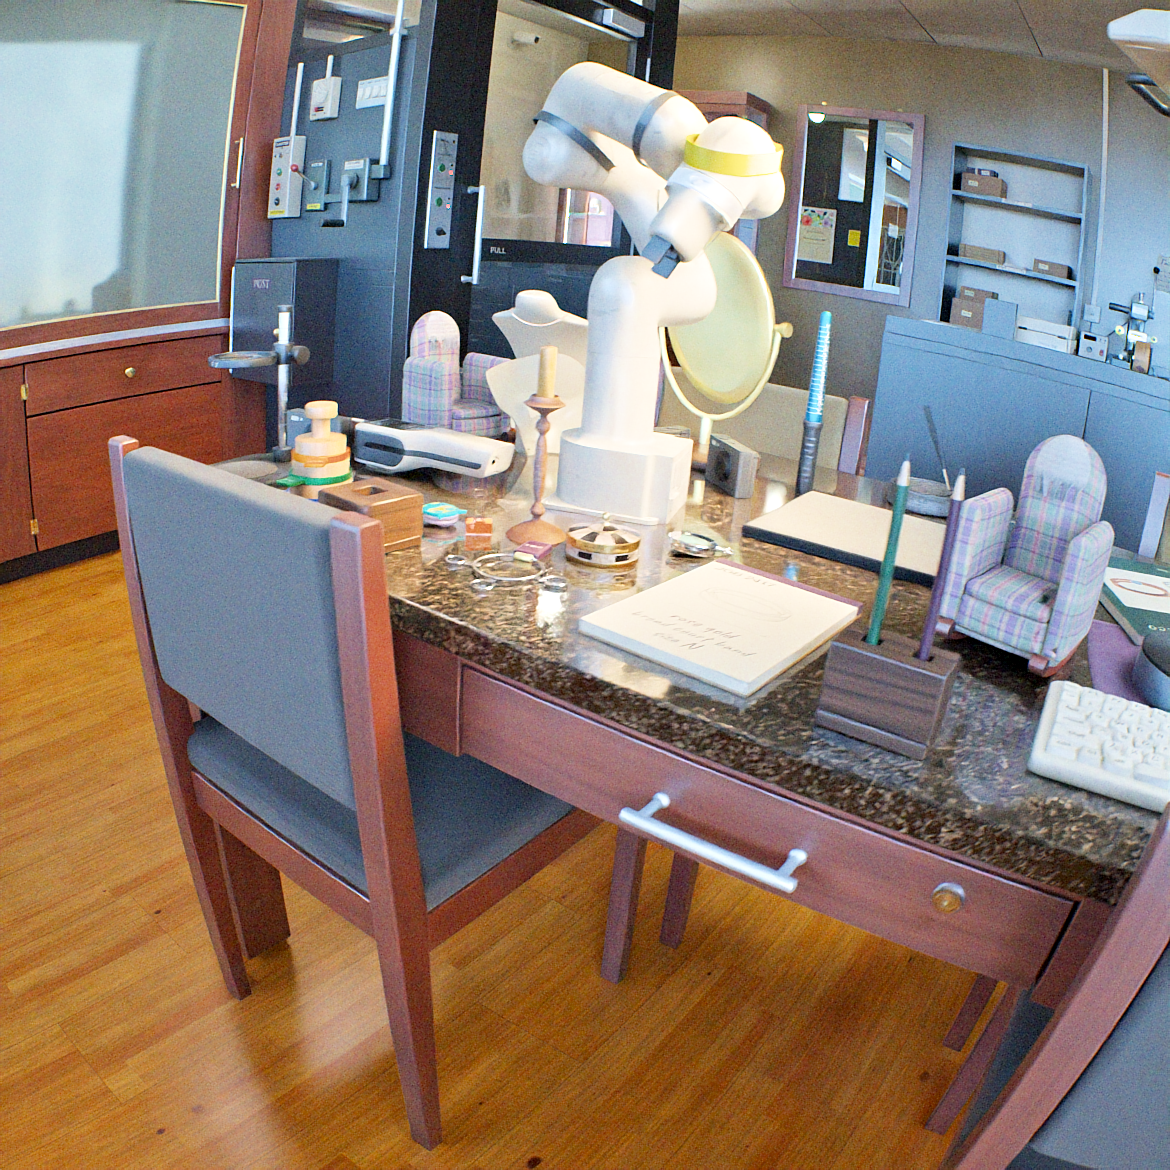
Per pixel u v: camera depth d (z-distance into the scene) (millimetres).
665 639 661
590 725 658
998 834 473
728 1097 1064
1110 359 3753
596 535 826
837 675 560
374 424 1075
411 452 1043
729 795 601
